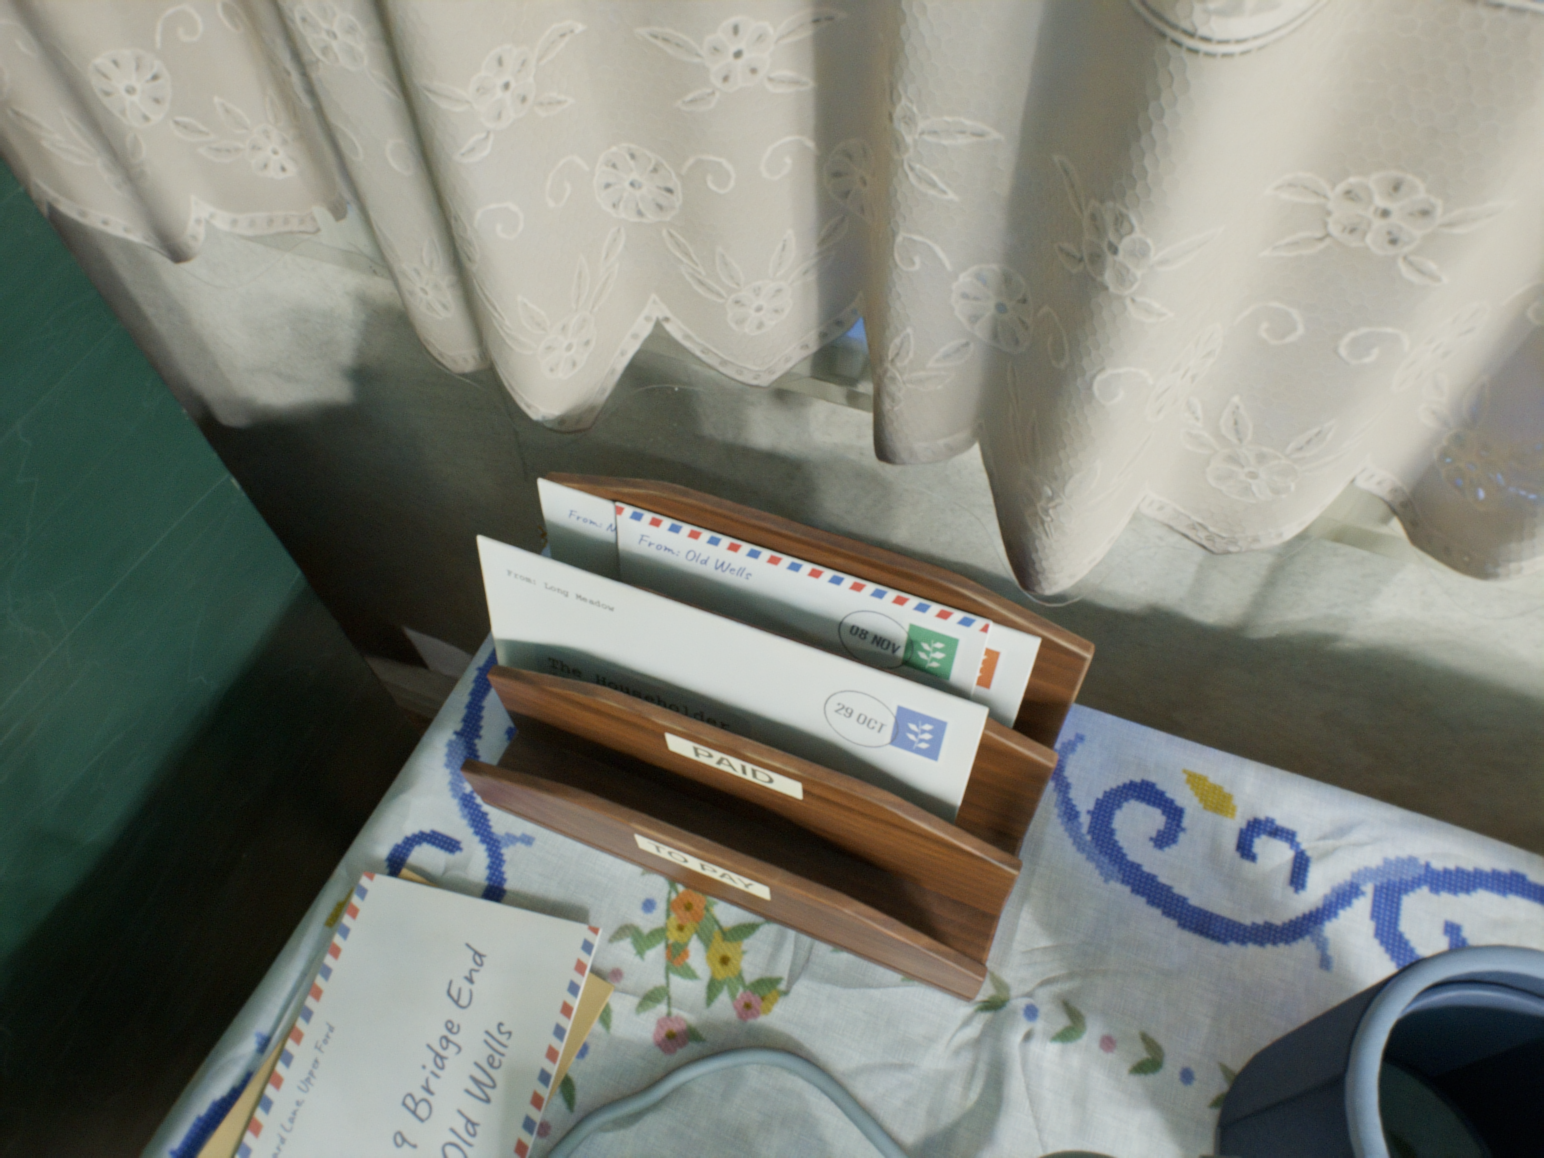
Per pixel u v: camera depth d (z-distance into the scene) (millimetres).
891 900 469
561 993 459
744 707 454
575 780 507
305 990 468
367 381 812
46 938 585
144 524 562
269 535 651
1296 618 612
